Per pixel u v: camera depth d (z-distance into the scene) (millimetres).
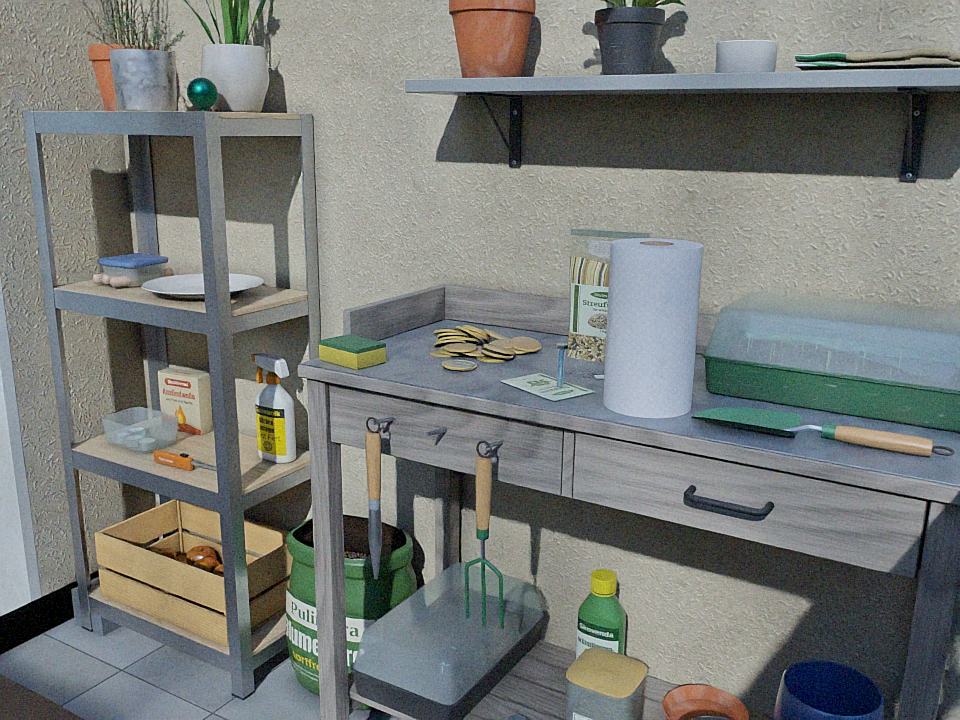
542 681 1697
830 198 1423
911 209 1366
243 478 1963
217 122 1696
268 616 2113
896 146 1359
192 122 1689
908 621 1501
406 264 1878
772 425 1179
